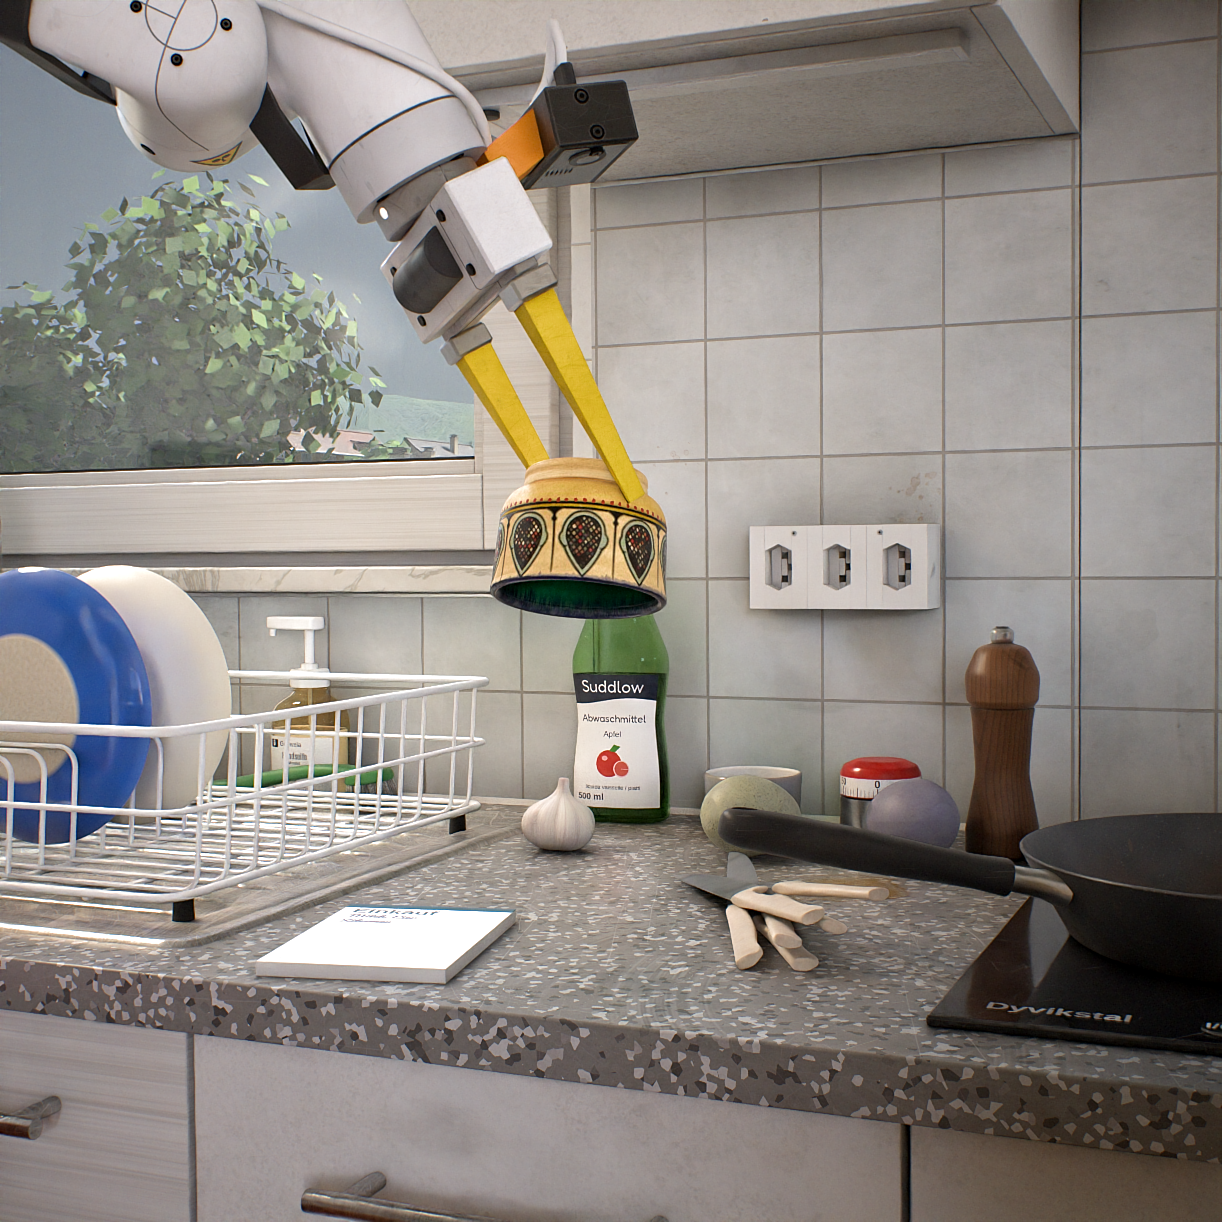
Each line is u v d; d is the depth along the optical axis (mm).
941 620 1342
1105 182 1280
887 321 1350
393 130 808
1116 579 1288
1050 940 934
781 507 1390
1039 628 1312
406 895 1102
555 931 993
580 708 1397
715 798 1211
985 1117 728
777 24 1016
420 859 1209
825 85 1147
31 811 1163
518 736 1494
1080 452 1295
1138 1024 768
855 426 1363
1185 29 1253
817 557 1332
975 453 1326
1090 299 1287
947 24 1016
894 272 1346
